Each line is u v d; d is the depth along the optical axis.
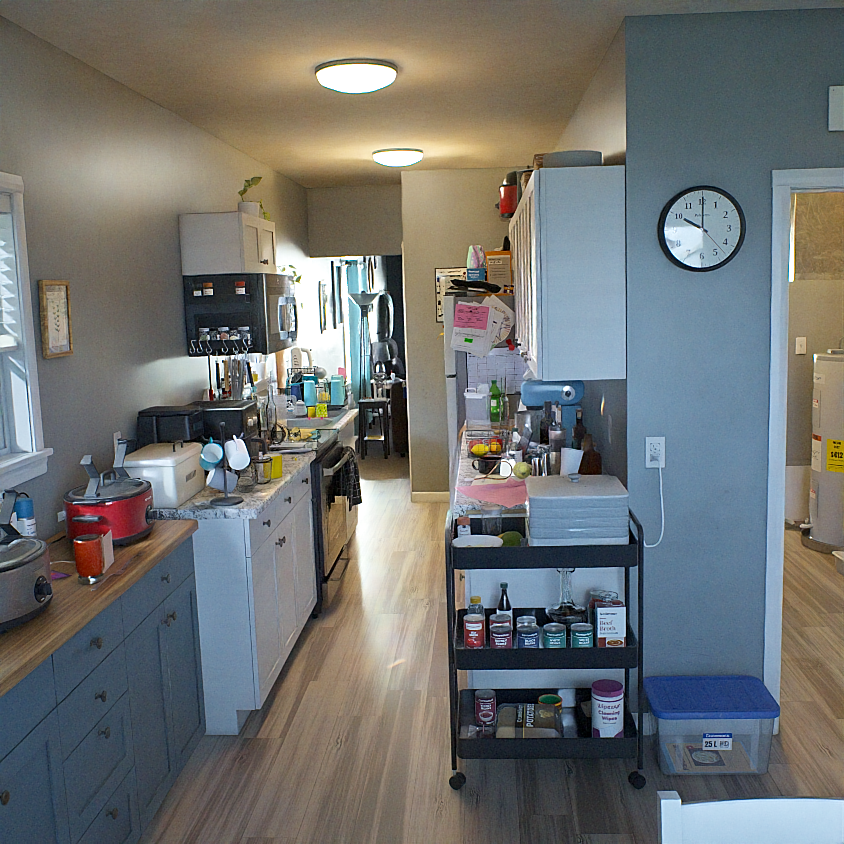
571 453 3.603
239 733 3.714
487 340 5.707
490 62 3.866
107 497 3.038
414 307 7.456
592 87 4.217
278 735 3.687
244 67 3.809
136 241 4.148
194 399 4.935
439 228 7.359
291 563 4.374
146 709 2.950
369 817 3.088
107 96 3.849
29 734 2.177
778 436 3.397
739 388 3.399
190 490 3.781
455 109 4.865
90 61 3.616
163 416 3.993
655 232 3.341
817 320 6.491
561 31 3.422
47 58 3.310
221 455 3.633
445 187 7.313
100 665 2.591
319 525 4.916
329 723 3.778
